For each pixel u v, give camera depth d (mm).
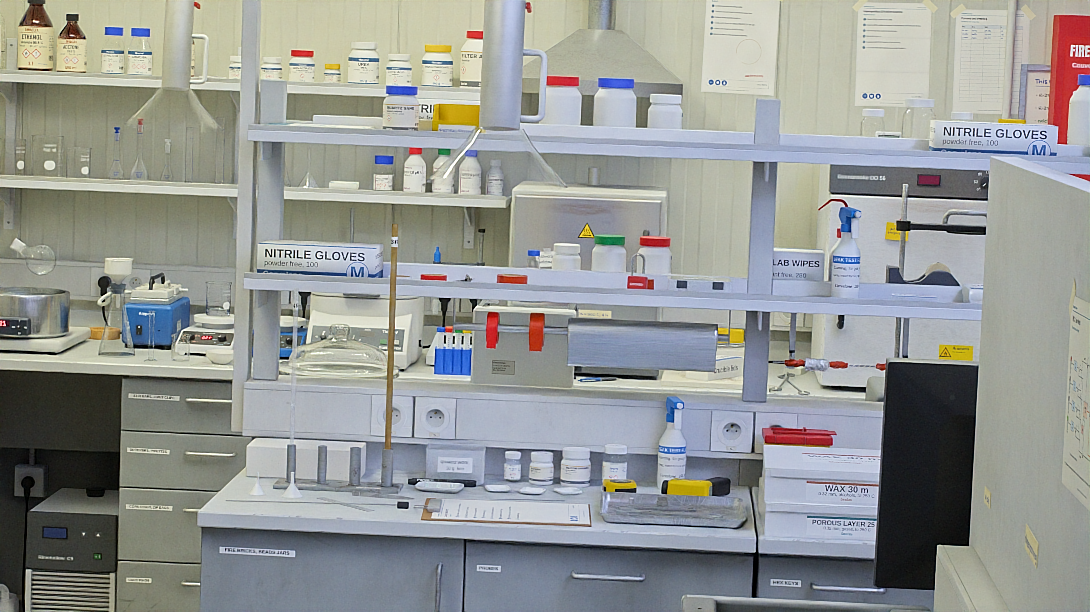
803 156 5273
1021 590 3252
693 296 5313
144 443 7128
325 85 7478
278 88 5459
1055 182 3107
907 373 3897
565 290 5326
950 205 6999
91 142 7782
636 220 7113
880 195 7049
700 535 4915
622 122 5487
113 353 7301
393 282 5221
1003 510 3460
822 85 7649
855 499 4916
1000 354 3563
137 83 7505
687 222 7709
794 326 5352
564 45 7414
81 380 7658
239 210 5482
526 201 7124
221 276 7747
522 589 4972
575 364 5352
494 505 5117
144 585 7166
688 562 4950
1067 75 7484
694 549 4918
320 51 7719
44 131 7787
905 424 3906
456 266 5477
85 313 7813
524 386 5576
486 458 5511
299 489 5232
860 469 4937
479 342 5688
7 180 7553
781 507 4918
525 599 4974
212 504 5036
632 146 5290
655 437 5433
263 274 5357
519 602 4975
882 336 7043
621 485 5267
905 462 3915
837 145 5407
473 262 7755
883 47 7628
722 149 5281
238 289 5498
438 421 5461
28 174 7802
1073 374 2895
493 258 7750
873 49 7630
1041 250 3202
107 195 7795
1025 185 3379
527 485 5387
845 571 4935
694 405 5422
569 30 7674
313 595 4995
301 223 7771
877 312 5295
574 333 5351
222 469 7123
